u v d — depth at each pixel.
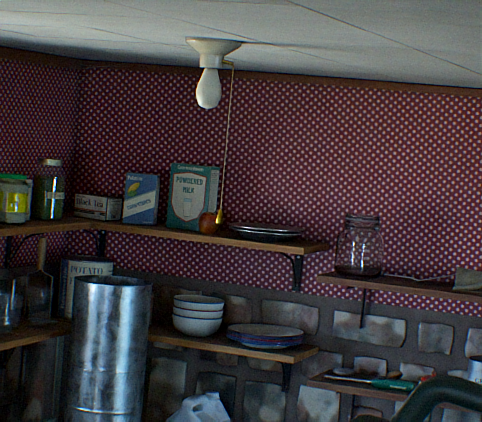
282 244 3.548
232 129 3.824
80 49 3.395
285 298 3.777
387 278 3.571
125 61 3.887
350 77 3.632
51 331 3.569
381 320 3.666
